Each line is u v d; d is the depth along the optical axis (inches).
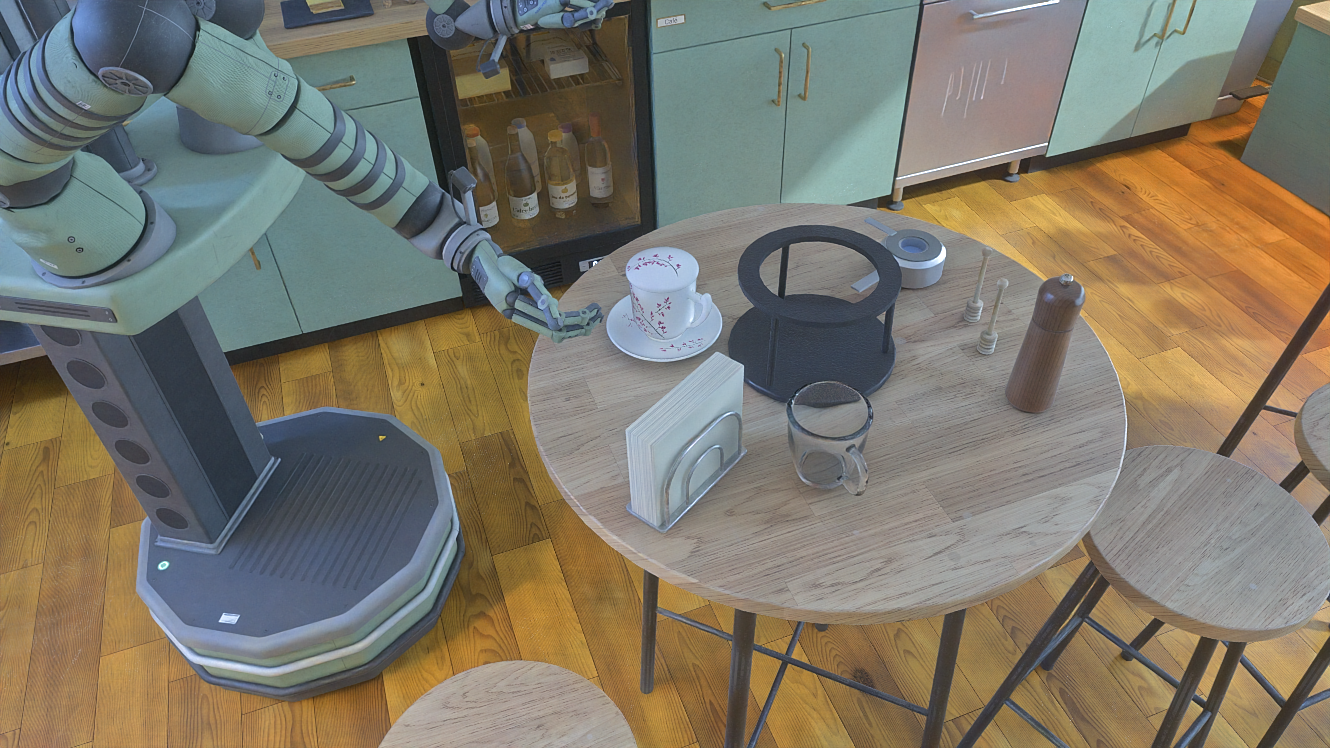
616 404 44.78
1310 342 105.25
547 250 109.45
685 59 99.66
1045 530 38.80
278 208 58.38
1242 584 49.54
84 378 63.29
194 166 57.52
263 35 84.61
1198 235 120.55
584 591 83.71
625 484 41.15
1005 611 81.19
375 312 105.98
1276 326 107.36
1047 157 131.52
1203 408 98.23
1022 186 129.91
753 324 48.08
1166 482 54.67
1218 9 121.69
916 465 41.54
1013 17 110.88
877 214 55.89
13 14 52.07
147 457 68.16
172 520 73.34
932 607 36.50
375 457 82.05
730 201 113.63
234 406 75.39
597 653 79.21
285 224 95.65
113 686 78.08
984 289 50.46
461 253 45.09
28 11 49.23
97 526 90.42
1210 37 124.33
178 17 33.80
